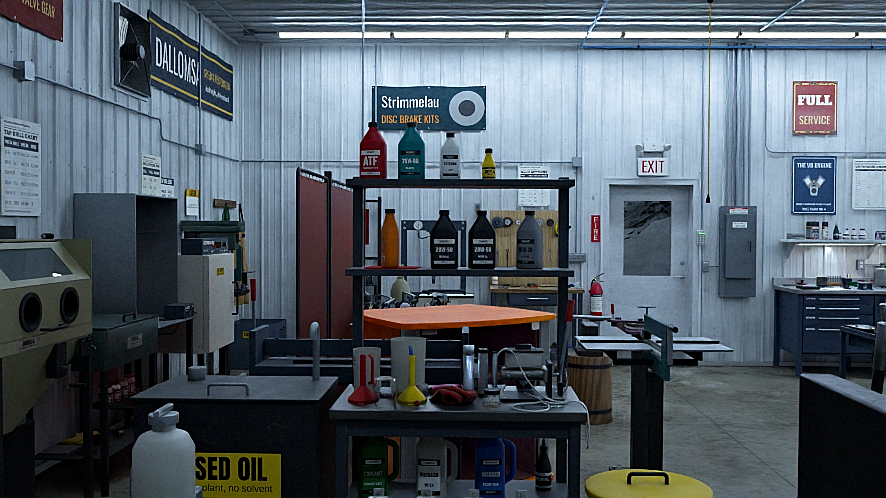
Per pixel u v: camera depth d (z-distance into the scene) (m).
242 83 9.462
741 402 7.385
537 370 3.092
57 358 4.155
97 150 5.957
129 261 5.537
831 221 9.338
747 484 4.992
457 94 9.387
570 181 3.090
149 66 6.722
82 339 4.416
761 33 8.653
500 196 9.418
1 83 4.729
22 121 4.916
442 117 9.399
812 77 9.310
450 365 3.725
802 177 9.316
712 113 9.348
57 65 5.372
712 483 5.011
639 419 5.107
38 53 5.097
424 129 9.415
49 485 4.897
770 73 9.322
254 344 3.721
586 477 5.126
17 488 4.261
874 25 8.509
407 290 7.295
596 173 9.396
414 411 2.884
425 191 9.453
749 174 9.280
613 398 7.543
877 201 9.299
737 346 9.399
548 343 4.776
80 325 4.419
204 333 6.465
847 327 5.544
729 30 8.650
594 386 6.520
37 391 4.233
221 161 8.904
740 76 9.250
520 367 3.051
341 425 2.911
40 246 4.297
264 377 3.332
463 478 4.693
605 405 6.558
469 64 9.407
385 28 8.744
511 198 9.429
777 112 9.329
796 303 8.680
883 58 9.285
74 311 4.349
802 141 9.329
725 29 8.651
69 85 5.535
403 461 4.282
